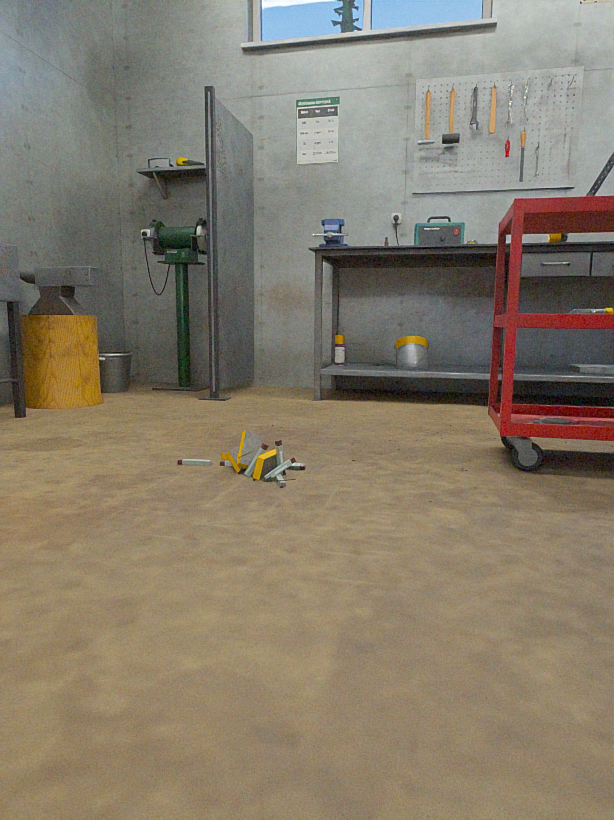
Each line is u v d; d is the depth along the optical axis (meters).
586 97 3.535
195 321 4.311
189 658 0.834
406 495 1.620
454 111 3.695
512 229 1.744
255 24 4.028
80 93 3.784
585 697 0.755
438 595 1.032
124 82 4.158
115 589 1.045
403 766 0.635
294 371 4.200
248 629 0.914
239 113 4.011
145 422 2.727
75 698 0.745
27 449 2.149
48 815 0.569
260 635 0.897
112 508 1.490
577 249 3.072
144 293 4.368
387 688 0.770
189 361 4.043
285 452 2.134
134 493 1.619
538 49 3.553
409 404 3.381
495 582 1.085
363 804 0.585
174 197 4.204
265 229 4.092
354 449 2.192
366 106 3.822
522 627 0.926
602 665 0.825
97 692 0.757
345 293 4.035
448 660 0.834
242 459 1.819
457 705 0.737
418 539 1.295
